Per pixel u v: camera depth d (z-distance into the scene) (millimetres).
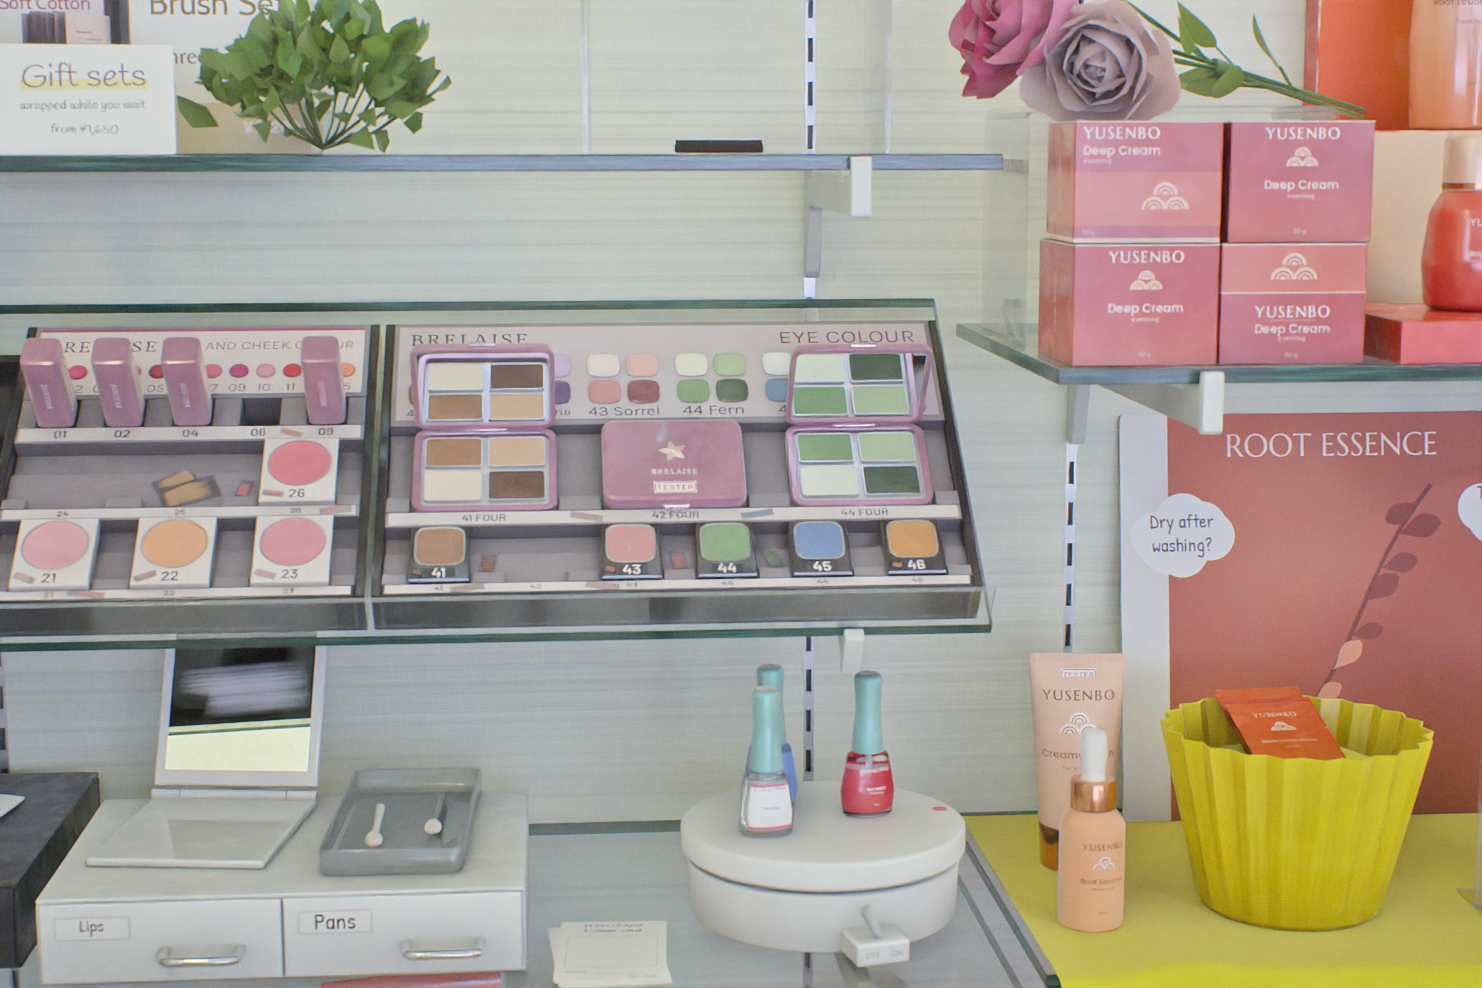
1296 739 1210
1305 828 1154
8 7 1215
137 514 1149
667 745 1373
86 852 1173
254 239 1307
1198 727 1255
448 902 1113
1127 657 1365
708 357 1247
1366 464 1375
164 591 1116
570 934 1171
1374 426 1375
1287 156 1084
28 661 1333
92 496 1162
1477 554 1382
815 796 1240
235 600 1118
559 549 1161
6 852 1173
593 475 1193
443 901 1113
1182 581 1367
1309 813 1150
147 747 1347
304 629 1138
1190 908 1213
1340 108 1256
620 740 1370
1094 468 1369
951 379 1353
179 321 1310
